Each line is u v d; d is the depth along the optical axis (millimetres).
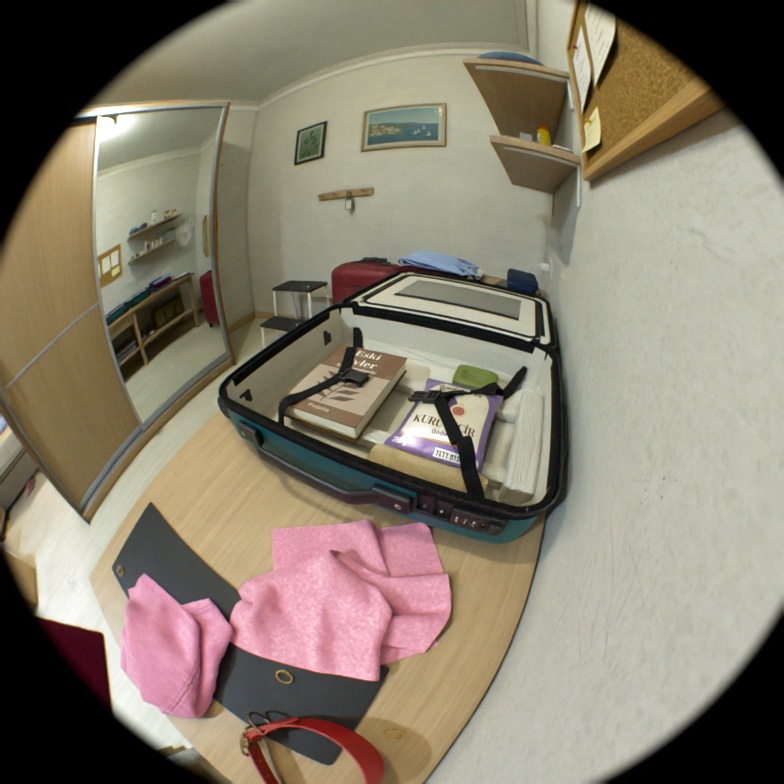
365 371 518
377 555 302
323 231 1931
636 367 189
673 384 118
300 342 553
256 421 343
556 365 470
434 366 618
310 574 258
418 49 518
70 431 498
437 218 1598
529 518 253
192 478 359
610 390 252
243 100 813
